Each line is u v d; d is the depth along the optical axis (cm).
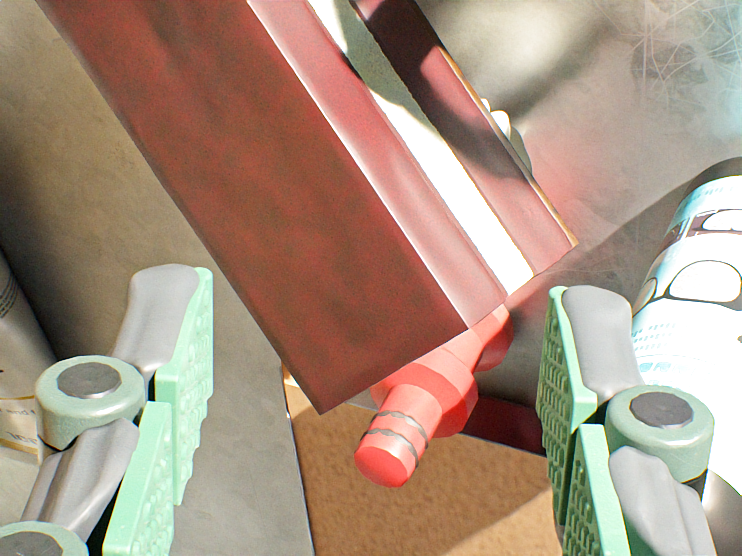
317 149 31.7
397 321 32.3
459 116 33.3
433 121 32.9
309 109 31.3
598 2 34.5
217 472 51.6
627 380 24.9
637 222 37.9
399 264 31.6
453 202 32.3
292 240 33.1
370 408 44.4
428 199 31.9
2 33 42.4
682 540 21.8
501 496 44.6
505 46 36.2
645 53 34.8
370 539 48.6
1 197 46.9
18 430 52.1
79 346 50.1
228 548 54.2
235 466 51.0
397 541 48.1
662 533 21.9
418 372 39.3
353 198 31.6
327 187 31.9
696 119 35.4
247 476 51.0
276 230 33.3
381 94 32.3
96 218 45.8
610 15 34.5
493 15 35.8
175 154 34.2
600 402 24.6
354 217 31.8
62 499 21.9
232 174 33.4
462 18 36.2
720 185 34.7
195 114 33.3
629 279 39.2
